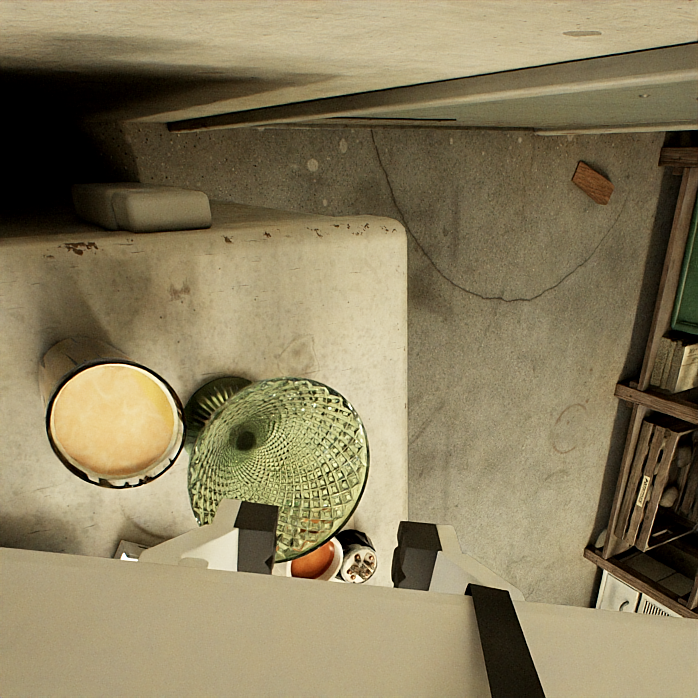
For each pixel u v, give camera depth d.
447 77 0.490
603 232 1.769
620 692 0.102
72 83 0.524
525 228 1.614
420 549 0.150
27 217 0.624
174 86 0.555
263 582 0.111
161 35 0.326
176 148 1.113
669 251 1.815
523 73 0.440
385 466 0.625
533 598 2.468
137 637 0.093
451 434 1.809
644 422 2.109
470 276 1.589
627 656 0.111
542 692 0.086
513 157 1.497
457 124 1.302
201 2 0.254
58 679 0.083
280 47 0.365
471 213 1.506
